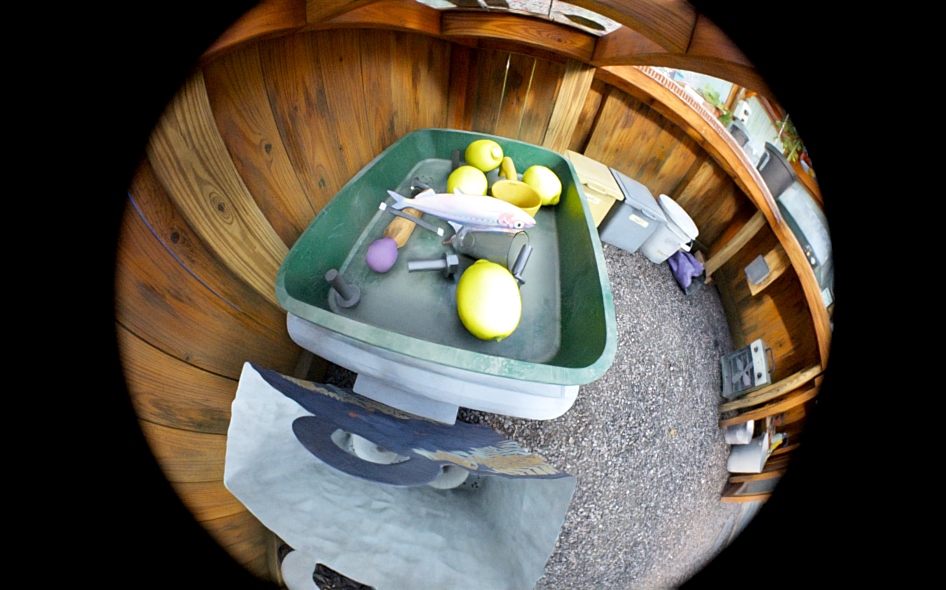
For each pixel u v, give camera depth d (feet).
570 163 1.259
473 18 0.753
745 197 1.682
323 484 0.641
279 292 0.541
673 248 2.523
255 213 0.565
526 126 3.044
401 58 1.153
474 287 0.682
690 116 0.837
